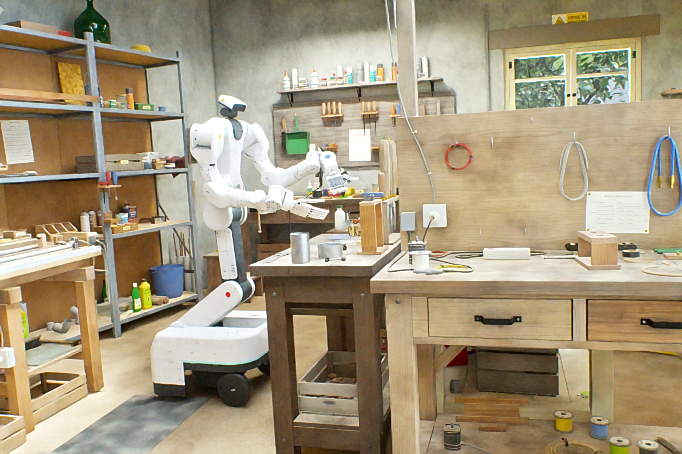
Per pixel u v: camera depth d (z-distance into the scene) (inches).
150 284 210.44
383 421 91.90
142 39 207.94
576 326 68.63
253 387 131.38
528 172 86.91
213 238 243.91
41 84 171.04
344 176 123.05
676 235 82.79
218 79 243.60
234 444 104.96
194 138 114.86
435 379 94.15
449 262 79.81
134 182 203.45
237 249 126.08
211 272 213.21
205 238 239.34
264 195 112.32
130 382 138.19
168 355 123.14
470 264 79.51
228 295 124.67
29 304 167.98
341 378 109.31
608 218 84.80
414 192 91.66
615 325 67.42
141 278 206.56
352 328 130.23
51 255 119.25
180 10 225.34
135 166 184.60
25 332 135.42
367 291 86.95
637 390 119.07
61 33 163.08
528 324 69.95
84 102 181.89
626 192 83.75
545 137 85.70
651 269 70.44
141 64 203.72
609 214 84.70
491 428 87.67
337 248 92.55
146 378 140.33
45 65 172.17
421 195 91.43
